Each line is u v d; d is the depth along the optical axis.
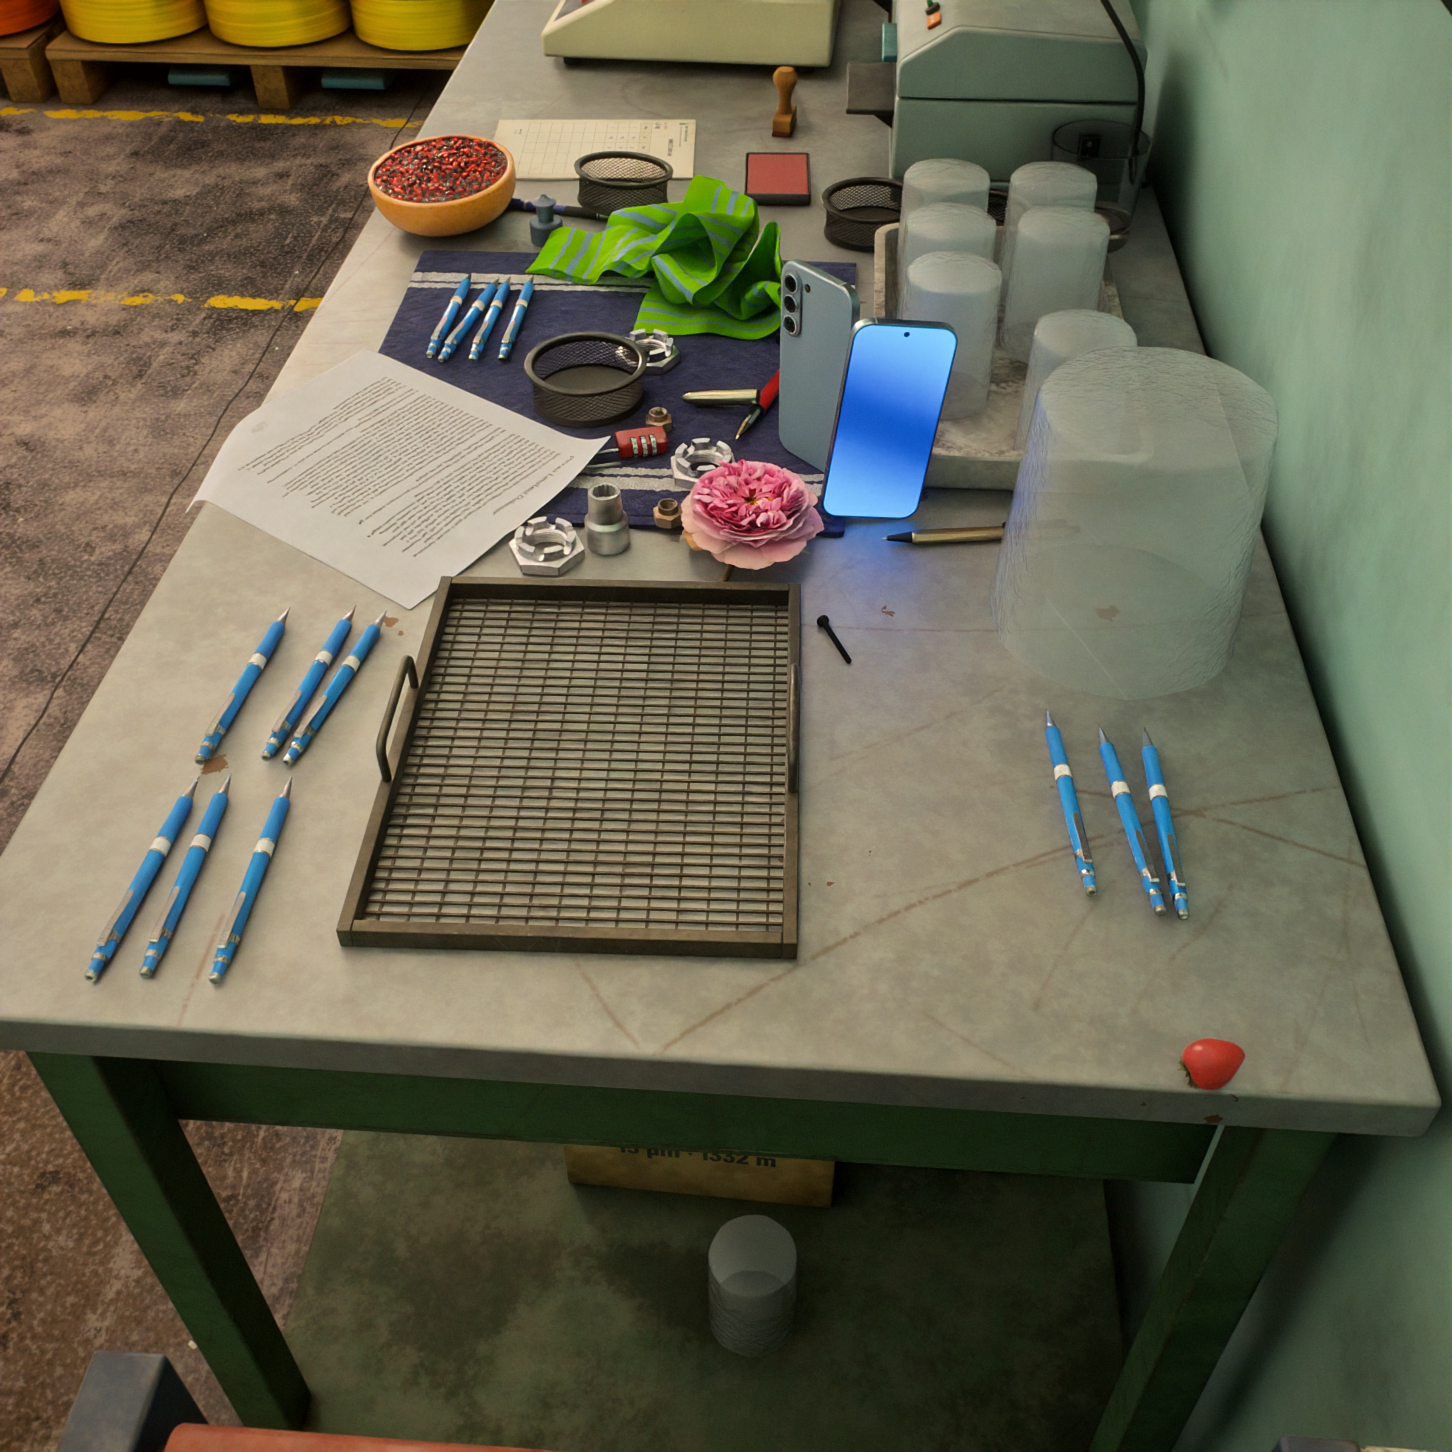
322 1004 0.749
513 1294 1.269
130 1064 0.854
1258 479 1.103
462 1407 1.200
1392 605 0.832
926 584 0.999
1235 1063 0.697
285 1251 1.492
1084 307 1.270
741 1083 0.736
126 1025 0.741
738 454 1.107
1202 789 0.858
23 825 0.839
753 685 0.925
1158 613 0.976
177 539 2.372
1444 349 0.778
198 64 3.701
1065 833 0.833
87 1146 0.877
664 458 1.103
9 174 3.399
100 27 3.579
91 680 2.124
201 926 0.786
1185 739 0.889
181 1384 0.631
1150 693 0.919
